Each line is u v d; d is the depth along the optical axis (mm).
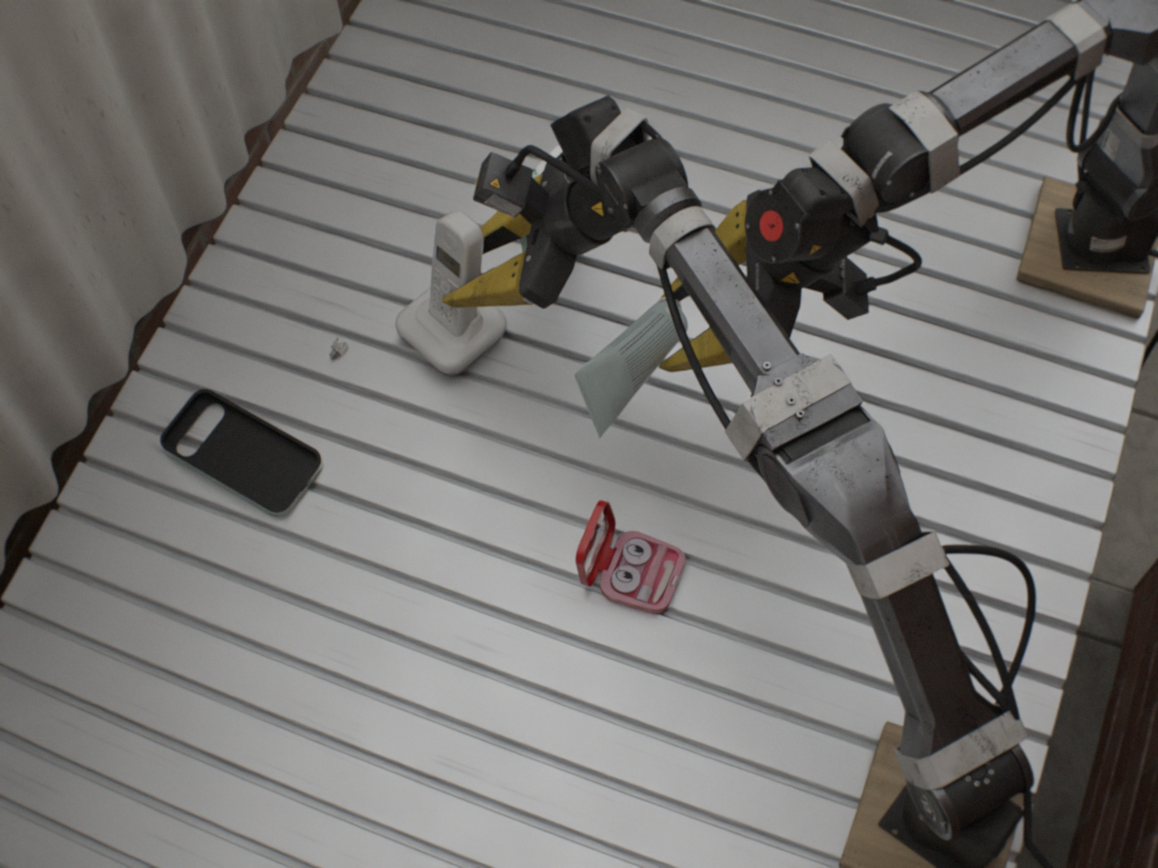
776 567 1380
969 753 1108
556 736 1307
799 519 1102
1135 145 1350
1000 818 1161
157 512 1420
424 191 1598
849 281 1261
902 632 1081
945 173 1135
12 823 1273
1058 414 1451
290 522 1413
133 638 1358
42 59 1206
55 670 1344
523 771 1292
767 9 1716
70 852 1261
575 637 1355
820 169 1132
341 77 1680
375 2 1736
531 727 1311
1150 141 1329
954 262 1540
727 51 1686
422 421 1462
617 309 1520
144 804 1283
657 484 1424
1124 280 1506
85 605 1375
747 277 1245
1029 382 1469
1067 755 2128
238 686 1334
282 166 1621
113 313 1461
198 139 1489
